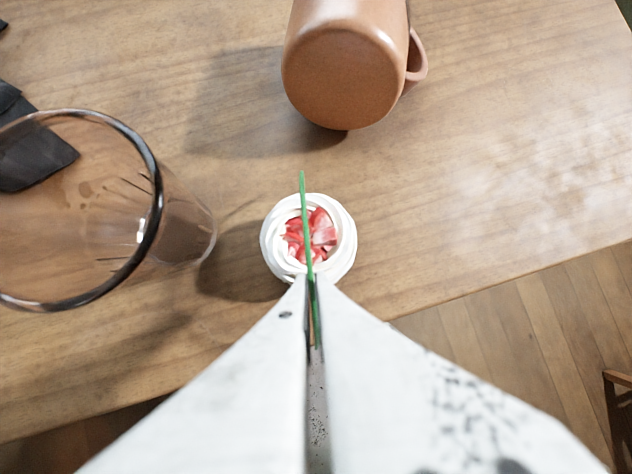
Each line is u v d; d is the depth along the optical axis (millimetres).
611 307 1066
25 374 164
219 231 181
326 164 191
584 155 199
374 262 182
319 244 136
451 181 192
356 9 110
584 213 192
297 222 137
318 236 135
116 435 941
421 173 192
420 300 179
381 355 50
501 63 208
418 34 209
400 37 123
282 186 187
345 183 189
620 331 1053
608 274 1086
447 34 210
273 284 177
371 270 181
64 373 165
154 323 171
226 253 179
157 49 200
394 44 118
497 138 198
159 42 201
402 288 180
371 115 165
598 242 189
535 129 200
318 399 229
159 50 200
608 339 1047
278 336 61
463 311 1045
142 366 167
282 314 71
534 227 189
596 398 1012
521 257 185
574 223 190
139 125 191
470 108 201
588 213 192
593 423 998
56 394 163
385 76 132
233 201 185
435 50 208
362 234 184
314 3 116
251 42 203
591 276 1082
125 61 198
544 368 1023
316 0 116
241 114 194
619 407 1010
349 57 124
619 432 996
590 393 1014
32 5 202
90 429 941
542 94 205
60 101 191
